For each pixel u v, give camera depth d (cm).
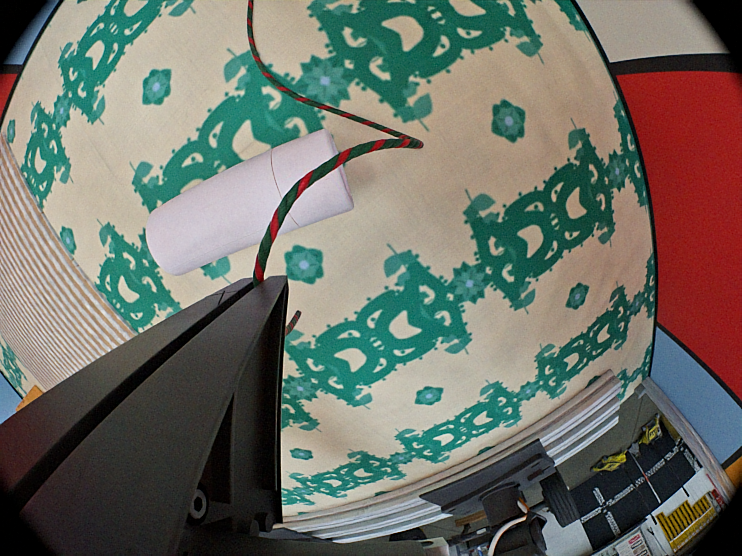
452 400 28.3
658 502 171.9
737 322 10.9
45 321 20.8
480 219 20.1
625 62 12.1
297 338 23.5
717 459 13.2
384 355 24.8
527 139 17.6
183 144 16.2
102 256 18.9
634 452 252.9
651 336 28.7
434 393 27.5
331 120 16.6
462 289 22.5
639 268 23.2
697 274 16.0
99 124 14.1
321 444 30.5
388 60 15.1
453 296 22.7
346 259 20.8
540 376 28.3
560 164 18.4
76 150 14.4
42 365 24.1
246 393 6.1
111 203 17.1
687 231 15.6
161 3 10.7
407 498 35.0
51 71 10.0
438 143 17.7
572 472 254.3
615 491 241.3
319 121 16.6
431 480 35.5
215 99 15.2
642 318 26.7
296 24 13.5
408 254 20.9
